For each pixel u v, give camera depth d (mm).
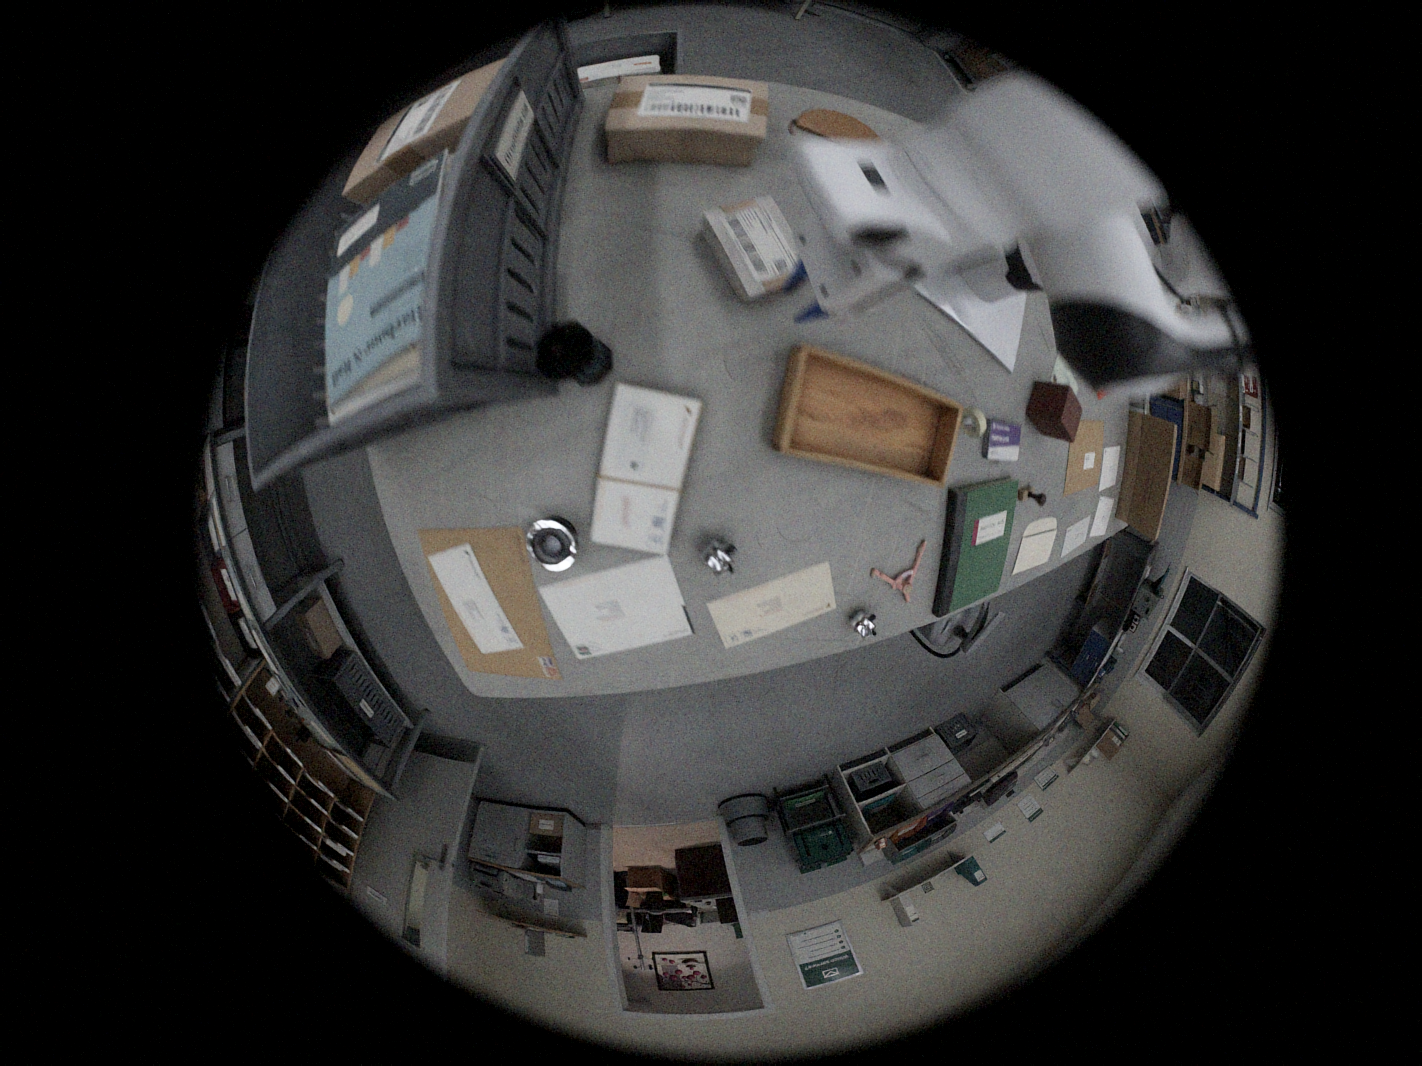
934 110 620
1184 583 1165
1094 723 2022
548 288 317
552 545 438
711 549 487
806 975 760
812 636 636
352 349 165
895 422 498
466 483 410
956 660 2121
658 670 597
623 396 397
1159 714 1101
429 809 940
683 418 423
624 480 435
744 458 487
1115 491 791
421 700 1388
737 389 449
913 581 642
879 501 556
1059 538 748
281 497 658
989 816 1740
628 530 462
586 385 406
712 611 568
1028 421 568
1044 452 611
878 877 1564
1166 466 517
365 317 158
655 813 2213
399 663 1268
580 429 426
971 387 512
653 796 2073
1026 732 2109
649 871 2989
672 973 1620
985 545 625
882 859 1725
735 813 2107
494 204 151
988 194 70
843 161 93
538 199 228
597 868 1746
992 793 1699
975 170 62
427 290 116
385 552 1059
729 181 321
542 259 295
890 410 489
